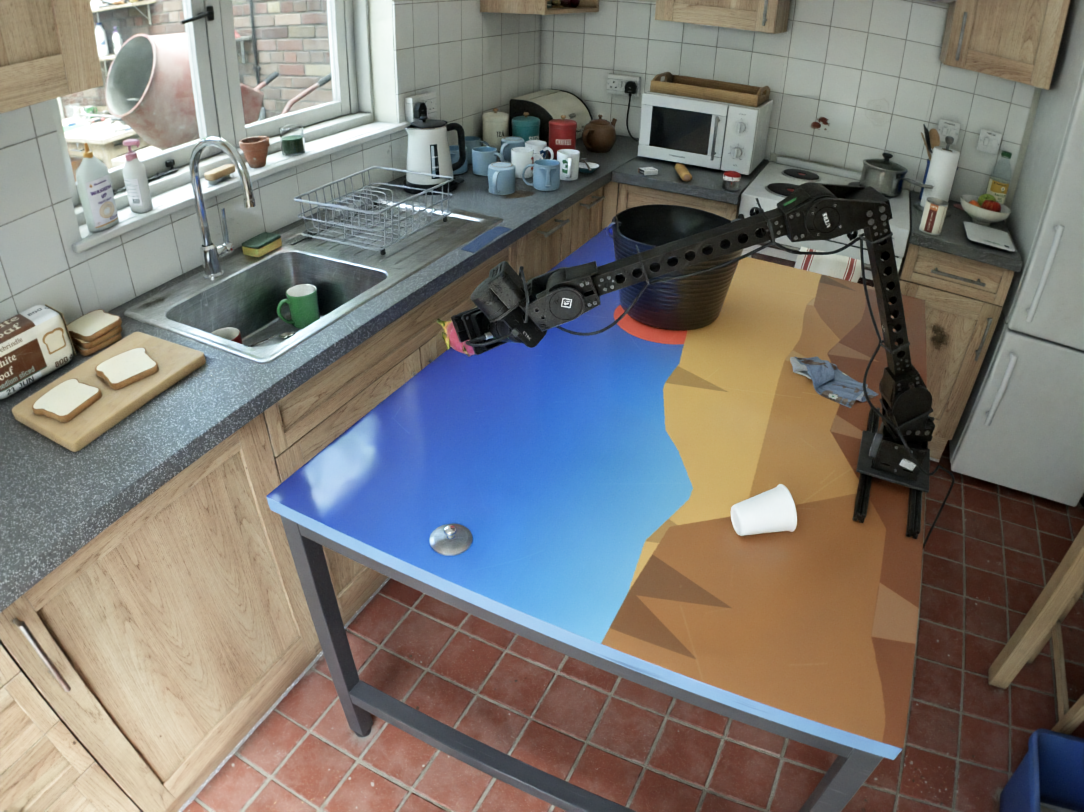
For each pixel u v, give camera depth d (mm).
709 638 917
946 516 2293
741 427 1341
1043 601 1509
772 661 884
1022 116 2222
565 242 2369
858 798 1439
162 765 1184
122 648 1050
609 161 2594
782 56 2533
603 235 2205
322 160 1961
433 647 1803
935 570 2073
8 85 836
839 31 2386
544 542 1065
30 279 1229
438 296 1738
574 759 1544
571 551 1051
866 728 791
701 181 2419
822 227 932
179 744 1223
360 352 1504
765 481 1204
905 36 2284
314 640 1598
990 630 1854
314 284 1765
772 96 2633
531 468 1214
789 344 1638
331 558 1600
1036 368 2109
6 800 848
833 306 1836
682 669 874
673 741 1589
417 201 2104
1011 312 2096
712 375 1501
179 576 1154
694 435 1314
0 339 1091
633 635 920
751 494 1174
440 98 2400
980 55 1960
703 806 1443
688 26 2631
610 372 1495
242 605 1336
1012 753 1499
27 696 863
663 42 2709
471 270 1838
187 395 1168
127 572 1036
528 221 1977
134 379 1154
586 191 2312
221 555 1248
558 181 2224
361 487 1152
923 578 2045
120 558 1017
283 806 1383
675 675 873
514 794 1461
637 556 1046
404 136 2282
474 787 1470
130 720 1089
